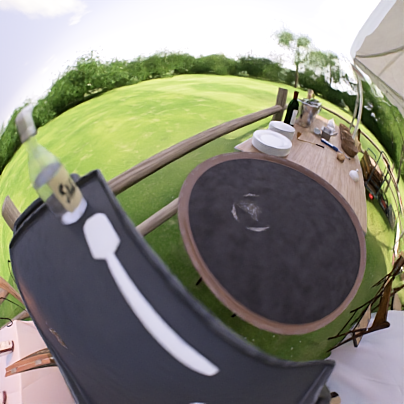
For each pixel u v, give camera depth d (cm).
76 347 6.7
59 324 9.4
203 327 14.3
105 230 23.9
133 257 21.2
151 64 1192.2
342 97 1092.7
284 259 28.6
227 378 7.3
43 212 26.4
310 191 42.7
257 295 24.0
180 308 16.2
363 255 22.4
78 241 22.4
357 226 30.2
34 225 23.5
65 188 21.4
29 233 21.6
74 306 13.9
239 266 28.6
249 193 42.7
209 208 39.4
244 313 21.2
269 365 7.8
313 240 30.8
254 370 7.8
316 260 27.0
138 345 11.8
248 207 39.2
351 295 15.8
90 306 14.8
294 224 34.7
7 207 18.8
